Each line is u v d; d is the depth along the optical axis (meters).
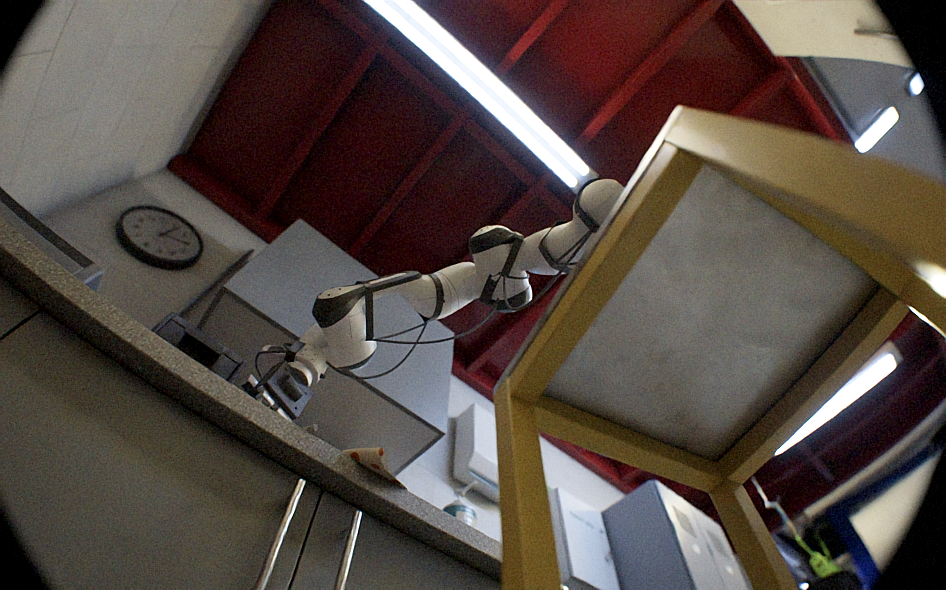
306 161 1.905
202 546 0.463
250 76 1.756
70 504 0.394
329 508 0.616
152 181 1.697
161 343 0.565
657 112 1.769
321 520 0.593
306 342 0.936
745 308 0.501
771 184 0.257
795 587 0.446
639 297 0.499
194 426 0.560
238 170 1.942
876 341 0.476
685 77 1.700
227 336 1.246
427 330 1.772
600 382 0.557
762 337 0.518
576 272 0.489
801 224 0.417
